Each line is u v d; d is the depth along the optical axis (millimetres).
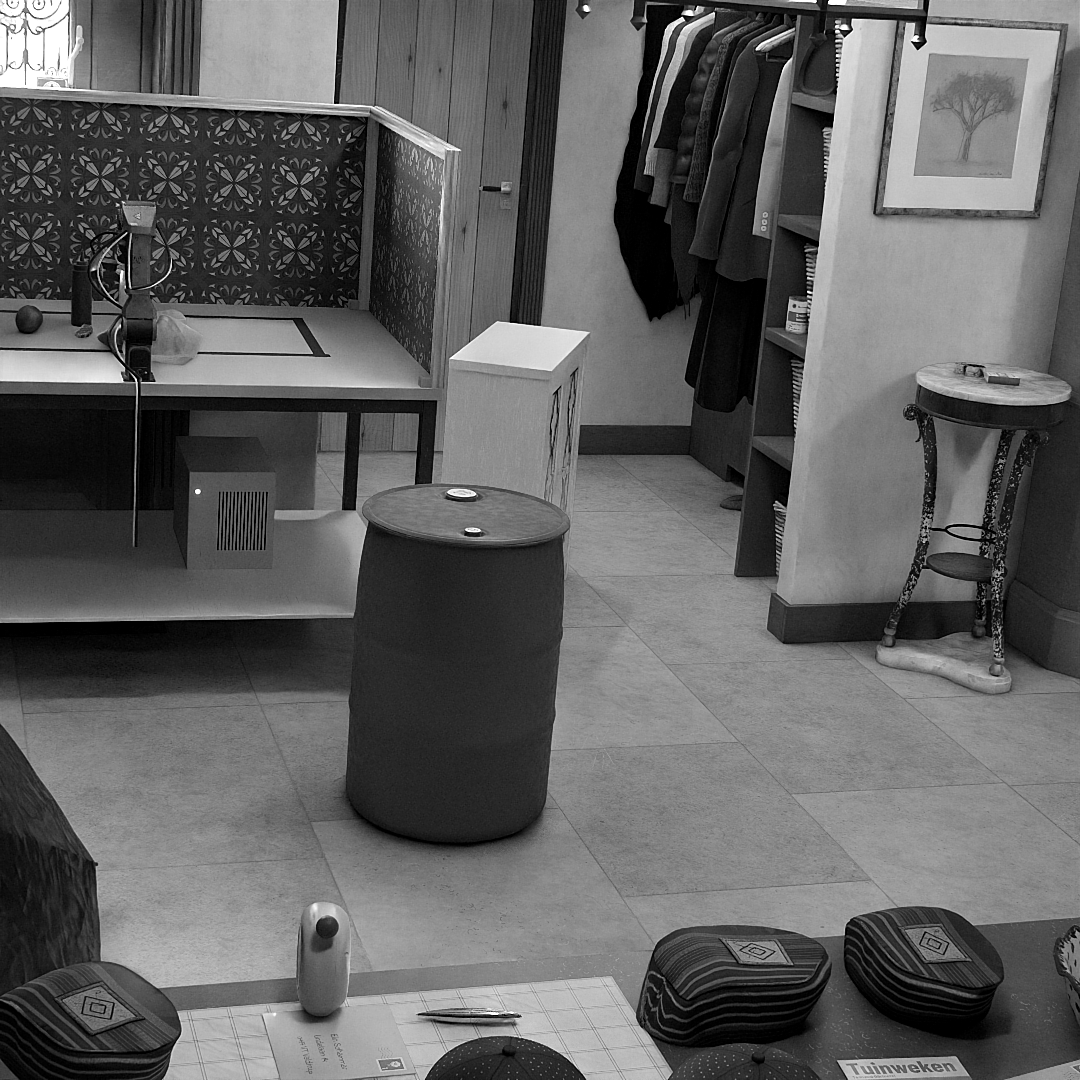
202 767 4866
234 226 5933
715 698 5586
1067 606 5976
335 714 5254
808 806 4932
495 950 4114
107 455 6278
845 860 4655
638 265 7858
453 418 5785
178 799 4682
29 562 5518
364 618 4506
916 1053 2358
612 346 7987
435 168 5225
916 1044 2378
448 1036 2310
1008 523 5728
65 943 3547
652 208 7810
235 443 5812
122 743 4965
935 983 2380
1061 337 5969
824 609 6076
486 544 4335
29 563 5510
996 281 5927
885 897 4488
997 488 5946
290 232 5983
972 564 5922
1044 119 5789
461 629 4382
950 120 5708
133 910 4153
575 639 5959
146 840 4466
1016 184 5832
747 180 6927
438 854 4515
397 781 4514
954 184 5774
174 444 6144
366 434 7802
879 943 2450
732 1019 2327
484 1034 2320
